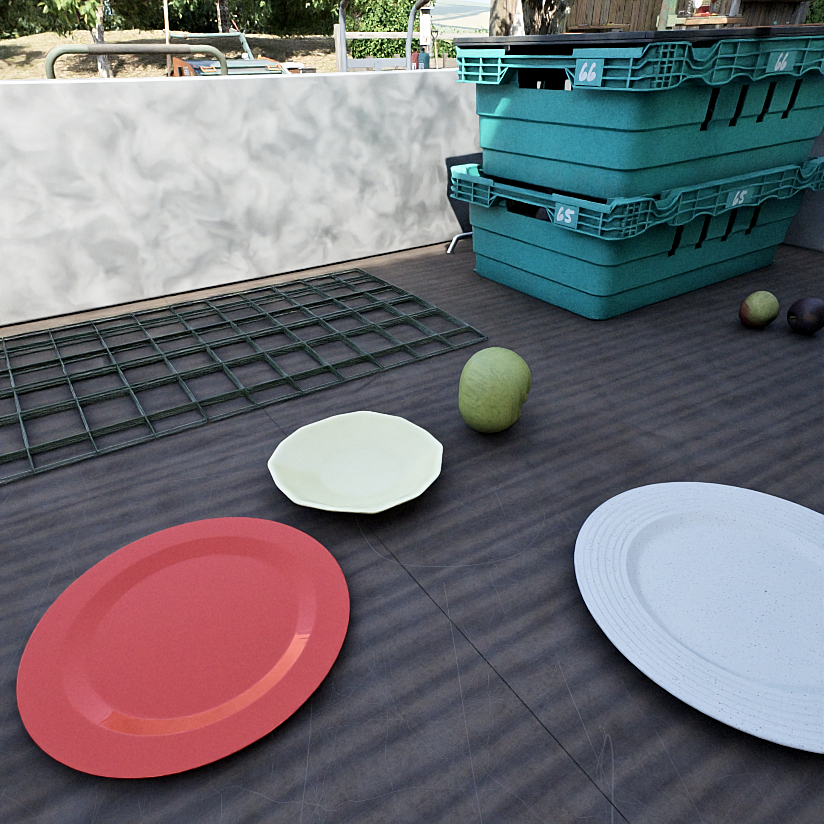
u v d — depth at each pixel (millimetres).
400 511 606
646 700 431
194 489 641
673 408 771
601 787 382
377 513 604
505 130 1041
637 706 427
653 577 517
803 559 534
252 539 560
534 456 685
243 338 956
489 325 1008
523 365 691
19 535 585
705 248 1081
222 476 660
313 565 530
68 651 461
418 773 389
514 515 599
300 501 577
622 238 897
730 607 489
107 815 372
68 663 453
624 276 986
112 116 974
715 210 999
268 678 441
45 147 945
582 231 932
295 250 1232
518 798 376
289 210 1191
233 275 1185
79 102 944
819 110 1085
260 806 374
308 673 439
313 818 368
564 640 474
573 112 913
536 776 387
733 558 535
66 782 389
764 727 394
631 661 436
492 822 365
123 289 1088
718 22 5199
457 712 424
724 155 995
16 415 776
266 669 450
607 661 458
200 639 473
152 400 805
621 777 387
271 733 413
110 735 403
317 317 1016
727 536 559
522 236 1076
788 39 913
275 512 608
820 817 368
